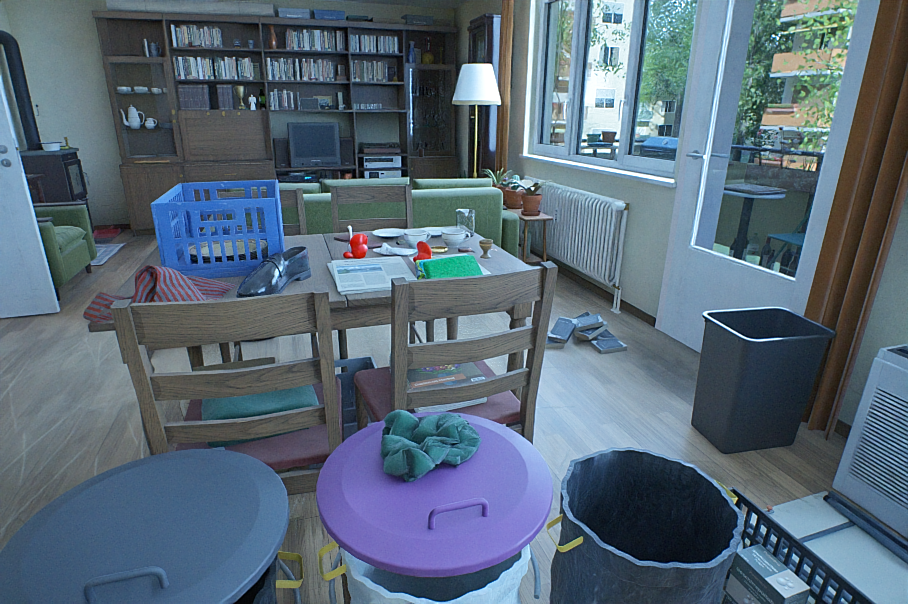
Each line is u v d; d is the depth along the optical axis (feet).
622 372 8.604
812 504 5.553
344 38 18.330
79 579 2.048
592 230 11.587
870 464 5.425
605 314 11.098
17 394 7.716
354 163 19.579
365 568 3.260
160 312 3.124
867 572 4.691
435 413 3.299
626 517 3.785
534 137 15.116
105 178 18.124
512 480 2.665
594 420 7.246
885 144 5.606
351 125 19.359
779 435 6.552
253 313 3.246
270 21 17.067
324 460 4.059
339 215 10.694
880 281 6.256
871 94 5.714
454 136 20.272
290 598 4.522
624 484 3.682
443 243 6.608
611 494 3.704
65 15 16.232
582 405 7.619
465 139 20.050
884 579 4.613
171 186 17.463
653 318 10.427
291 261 4.949
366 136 20.395
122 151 17.012
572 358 9.086
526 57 14.560
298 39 17.894
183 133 17.393
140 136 18.000
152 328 3.153
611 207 10.844
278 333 3.350
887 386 5.181
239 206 5.001
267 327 3.310
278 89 18.852
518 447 2.938
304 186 10.888
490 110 15.792
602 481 3.634
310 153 18.488
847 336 6.227
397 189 8.277
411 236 6.220
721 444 6.508
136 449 6.503
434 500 2.522
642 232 10.546
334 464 2.797
